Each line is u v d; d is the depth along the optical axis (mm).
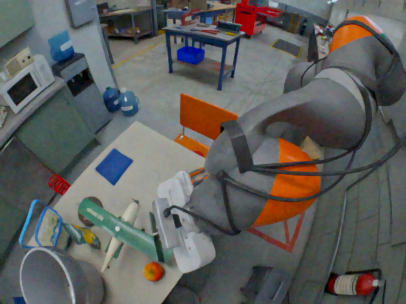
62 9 884
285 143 204
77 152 1473
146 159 804
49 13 793
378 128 796
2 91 583
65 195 659
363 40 156
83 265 429
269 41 4153
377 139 798
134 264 527
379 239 452
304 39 5198
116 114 2045
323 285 654
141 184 727
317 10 4411
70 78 1207
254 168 179
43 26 827
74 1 891
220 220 225
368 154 872
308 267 940
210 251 277
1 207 723
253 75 2722
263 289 756
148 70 2724
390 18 536
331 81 182
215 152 208
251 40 4002
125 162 780
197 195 256
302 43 4683
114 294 442
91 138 1579
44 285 308
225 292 993
